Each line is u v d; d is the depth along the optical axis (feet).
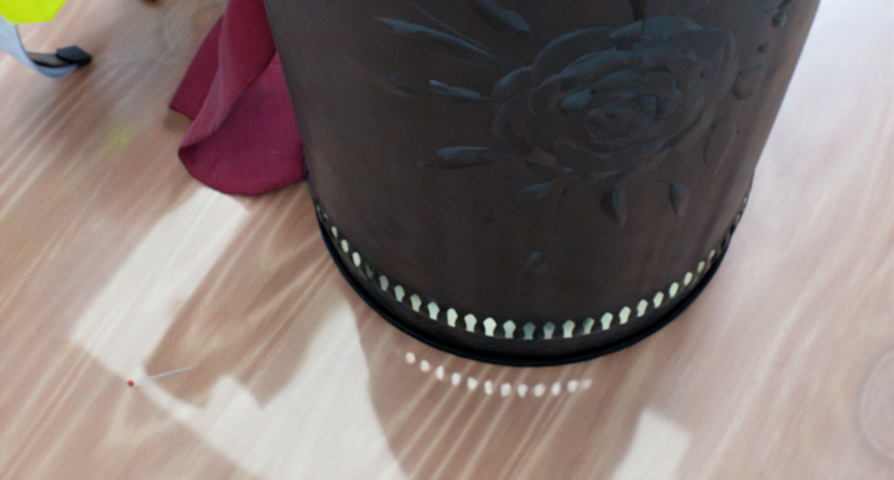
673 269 1.245
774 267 1.453
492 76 0.836
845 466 1.292
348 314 1.449
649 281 1.235
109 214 1.552
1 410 1.390
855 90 1.610
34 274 1.504
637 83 0.836
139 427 1.373
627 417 1.352
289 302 1.463
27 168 1.606
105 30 1.749
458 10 0.772
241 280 1.484
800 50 0.991
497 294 1.213
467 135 0.925
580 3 0.742
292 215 1.535
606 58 0.801
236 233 1.524
